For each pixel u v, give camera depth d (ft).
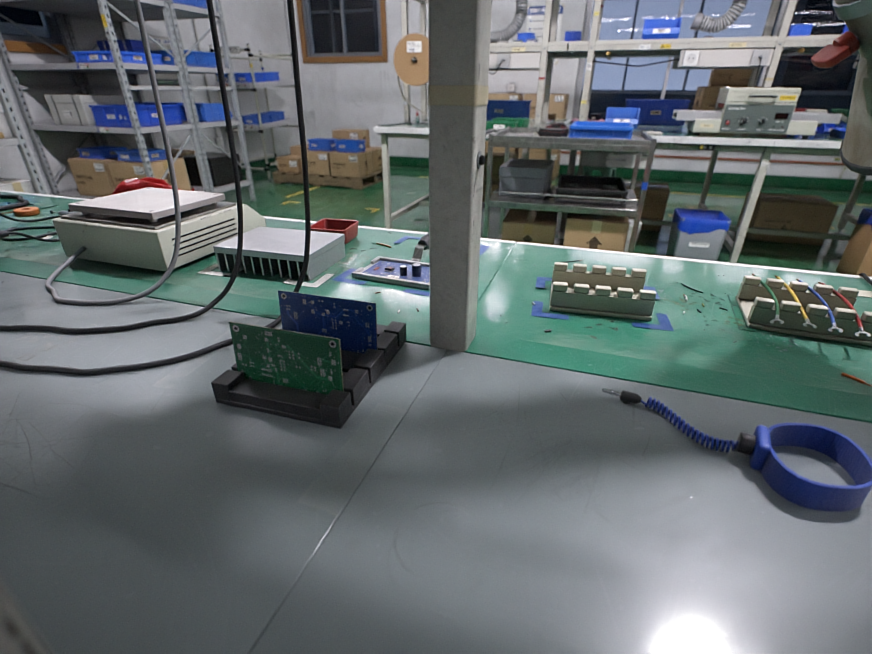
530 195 8.376
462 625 0.744
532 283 2.048
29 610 0.762
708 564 0.841
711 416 1.223
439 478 1.024
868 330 1.547
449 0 1.089
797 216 11.281
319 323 1.421
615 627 0.742
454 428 1.175
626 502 0.967
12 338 1.585
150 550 0.862
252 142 20.632
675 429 1.176
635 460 1.077
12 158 12.361
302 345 1.188
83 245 2.210
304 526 0.910
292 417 1.202
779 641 0.724
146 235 2.045
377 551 0.862
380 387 1.335
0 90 8.733
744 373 1.404
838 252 10.943
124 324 1.683
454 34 1.117
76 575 0.817
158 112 1.692
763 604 0.776
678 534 0.898
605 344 1.560
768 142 8.191
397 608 0.768
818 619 0.755
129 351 1.511
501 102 12.373
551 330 1.649
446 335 1.512
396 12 19.830
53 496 0.974
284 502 0.963
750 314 1.670
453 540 0.884
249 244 2.146
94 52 10.901
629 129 7.275
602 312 1.749
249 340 1.235
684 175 19.021
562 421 1.202
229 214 2.402
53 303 1.843
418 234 2.730
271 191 17.103
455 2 1.087
